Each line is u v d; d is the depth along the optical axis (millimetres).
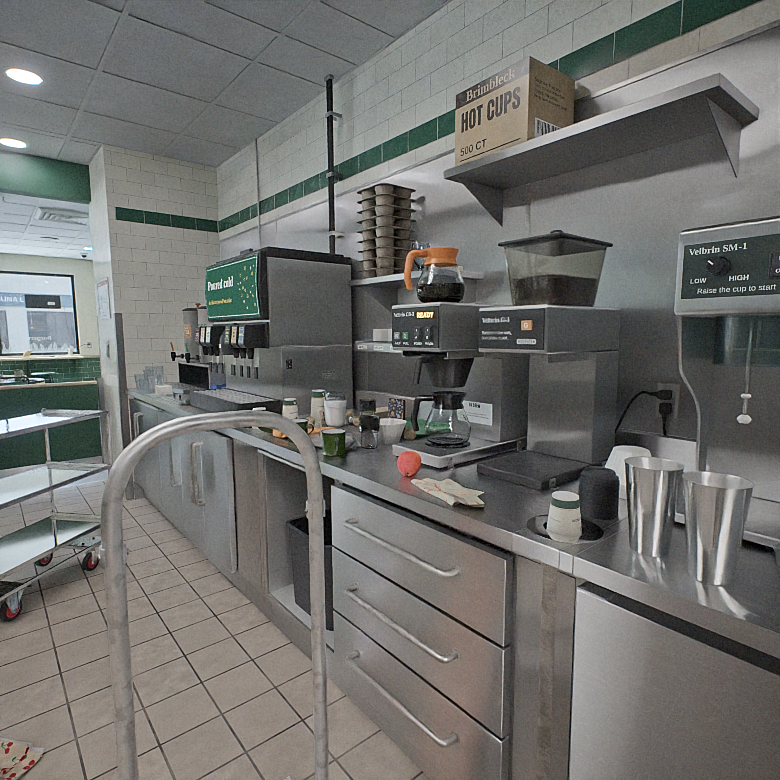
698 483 898
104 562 827
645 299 1590
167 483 3233
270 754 1584
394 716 1483
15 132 3470
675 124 1357
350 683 1663
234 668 1989
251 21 2241
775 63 1296
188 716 1742
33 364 9035
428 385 2399
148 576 2745
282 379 2519
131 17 2209
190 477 2677
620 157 1610
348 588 1560
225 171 4064
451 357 1531
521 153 1567
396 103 2422
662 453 1549
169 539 3234
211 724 1706
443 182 2221
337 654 1714
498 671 1151
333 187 2776
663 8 1488
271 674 1952
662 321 1556
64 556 2999
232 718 1732
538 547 1010
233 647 2121
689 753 818
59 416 2791
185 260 4116
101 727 1699
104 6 2137
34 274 8977
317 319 2617
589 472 1147
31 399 4086
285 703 1799
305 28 2296
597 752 948
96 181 3950
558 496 1066
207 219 4197
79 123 3323
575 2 1695
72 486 4372
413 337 1570
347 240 2822
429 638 1331
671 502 921
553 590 1056
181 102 3024
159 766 1544
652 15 1512
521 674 1142
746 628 737
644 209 1572
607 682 920
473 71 2049
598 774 950
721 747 780
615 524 1104
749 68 1339
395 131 2443
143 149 3792
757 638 728
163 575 2754
